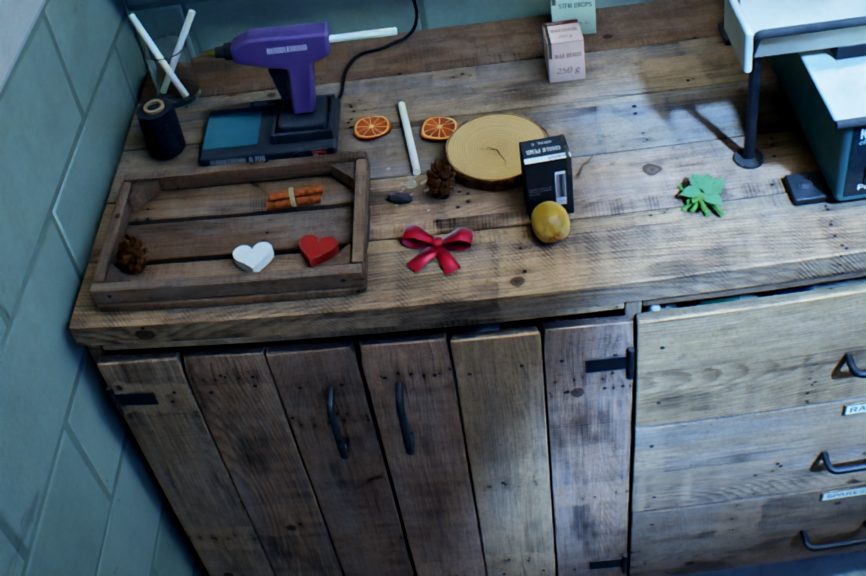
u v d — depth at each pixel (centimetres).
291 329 129.7
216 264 135.7
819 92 119.7
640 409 136.2
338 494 151.0
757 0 126.2
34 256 130.6
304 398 137.7
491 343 129.4
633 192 134.6
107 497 140.5
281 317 128.5
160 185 149.4
